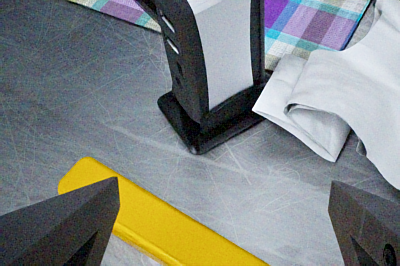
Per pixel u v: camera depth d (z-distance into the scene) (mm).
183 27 222
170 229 240
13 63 333
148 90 310
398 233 101
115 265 247
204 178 271
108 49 334
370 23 330
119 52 331
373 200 122
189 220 243
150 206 248
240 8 233
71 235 112
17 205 270
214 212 259
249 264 227
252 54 262
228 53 251
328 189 262
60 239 106
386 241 105
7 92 319
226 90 271
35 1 369
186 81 252
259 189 265
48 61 332
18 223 104
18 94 317
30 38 346
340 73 278
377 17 294
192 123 285
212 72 254
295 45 320
